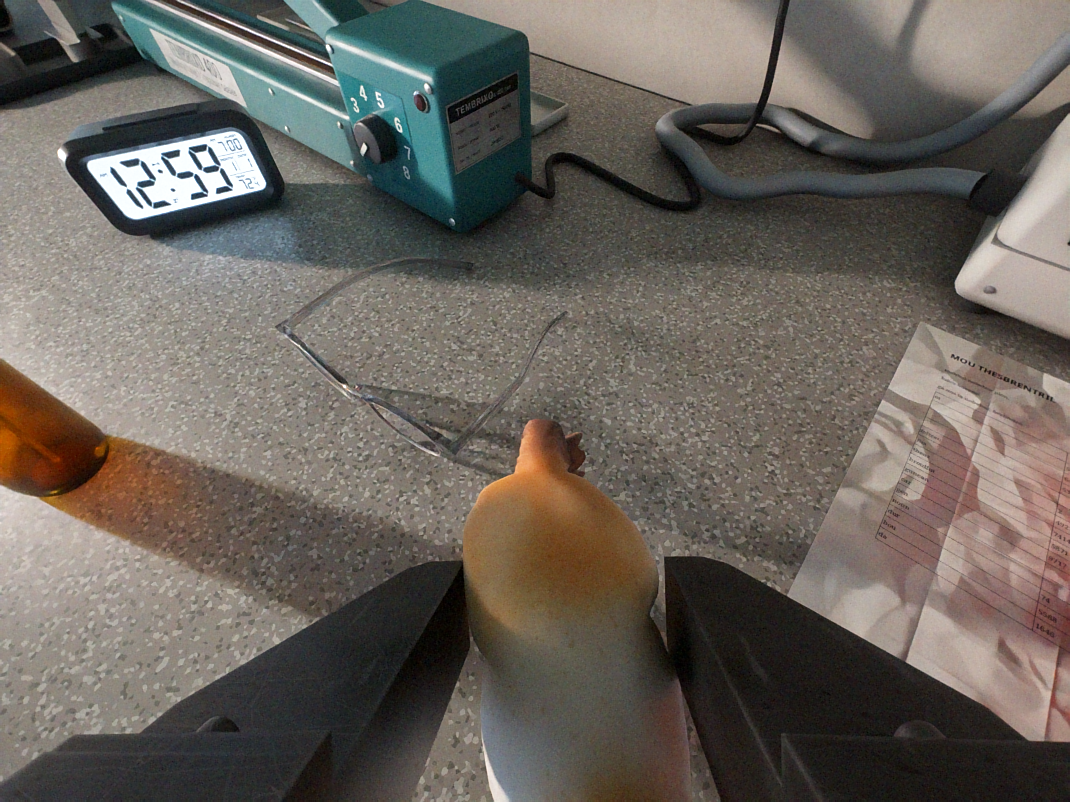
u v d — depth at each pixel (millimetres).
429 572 122
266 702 74
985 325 327
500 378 303
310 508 253
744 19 447
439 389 298
